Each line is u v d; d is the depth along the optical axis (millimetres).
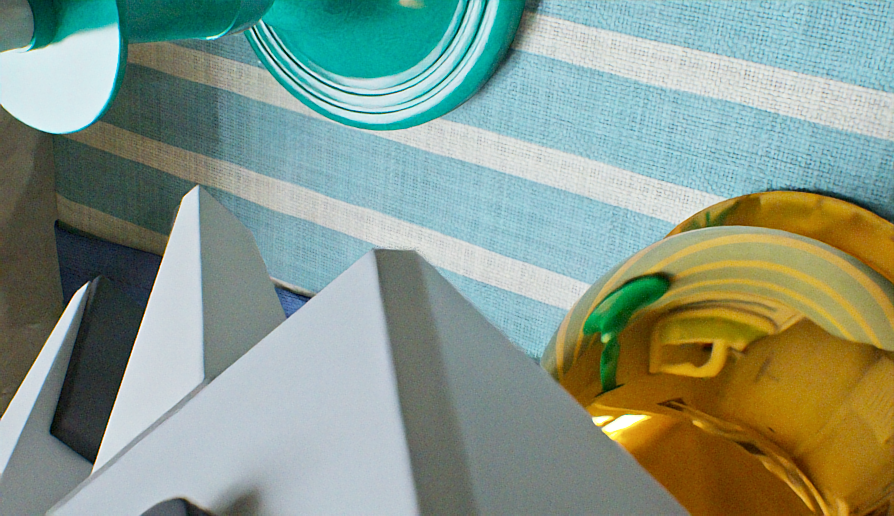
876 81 261
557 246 321
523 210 323
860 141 268
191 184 388
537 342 335
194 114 377
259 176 371
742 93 279
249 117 365
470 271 339
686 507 210
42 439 115
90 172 413
